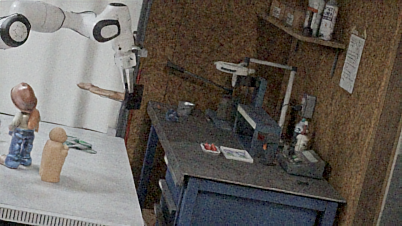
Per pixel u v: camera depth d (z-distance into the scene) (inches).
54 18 139.52
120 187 148.84
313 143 195.09
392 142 166.94
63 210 132.02
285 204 170.01
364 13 179.43
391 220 184.26
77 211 132.92
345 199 171.49
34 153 157.07
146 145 225.33
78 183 146.02
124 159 165.90
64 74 179.13
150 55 220.93
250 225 172.03
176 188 174.06
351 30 184.87
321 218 172.38
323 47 200.17
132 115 223.34
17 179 141.25
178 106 214.68
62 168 152.08
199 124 207.59
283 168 184.41
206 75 223.75
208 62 223.15
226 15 221.39
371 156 166.95
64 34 177.69
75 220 130.06
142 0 178.19
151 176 227.09
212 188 167.47
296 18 196.49
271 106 227.54
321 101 194.96
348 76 181.36
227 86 225.01
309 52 209.39
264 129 187.78
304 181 177.87
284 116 206.95
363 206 168.73
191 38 221.40
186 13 220.00
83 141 171.04
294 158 184.36
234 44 223.10
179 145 184.15
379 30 170.21
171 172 176.07
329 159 183.63
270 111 227.76
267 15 215.73
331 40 189.21
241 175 171.89
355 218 169.01
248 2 221.46
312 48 207.76
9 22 133.48
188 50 221.90
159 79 222.42
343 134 178.66
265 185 168.67
